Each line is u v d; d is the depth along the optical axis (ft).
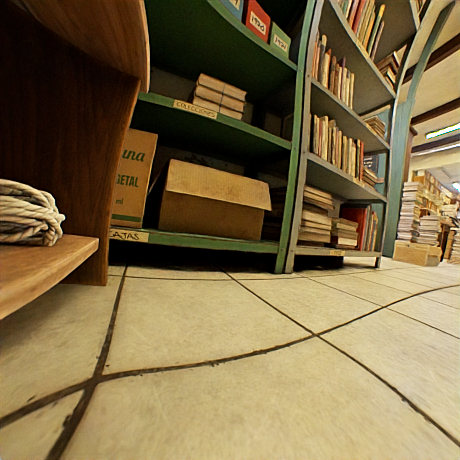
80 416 0.358
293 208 2.120
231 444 0.339
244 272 1.977
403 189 6.754
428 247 4.889
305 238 2.347
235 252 3.038
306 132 2.109
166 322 0.797
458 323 1.149
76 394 0.391
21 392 0.400
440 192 18.518
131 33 0.715
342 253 2.650
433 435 0.452
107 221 0.987
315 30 2.069
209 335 0.759
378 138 3.050
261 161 2.741
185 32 1.763
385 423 0.436
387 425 0.434
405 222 6.594
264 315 1.029
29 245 0.574
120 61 0.853
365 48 2.718
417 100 9.972
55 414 0.363
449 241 16.034
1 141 0.750
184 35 1.794
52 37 0.800
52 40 0.800
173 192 1.685
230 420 0.379
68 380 0.417
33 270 0.389
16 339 0.522
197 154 2.644
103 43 0.782
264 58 1.968
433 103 10.144
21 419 0.363
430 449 0.425
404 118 6.935
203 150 2.640
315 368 0.588
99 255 0.978
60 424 0.350
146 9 1.650
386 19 3.159
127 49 0.784
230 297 1.242
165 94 2.322
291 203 2.075
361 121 2.729
